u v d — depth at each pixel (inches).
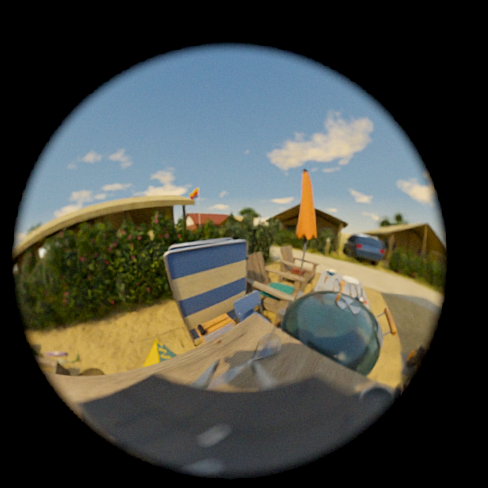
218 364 4.49
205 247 30.66
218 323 33.90
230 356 5.49
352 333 6.50
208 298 35.93
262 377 2.59
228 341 6.69
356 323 7.08
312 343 9.26
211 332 30.02
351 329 6.96
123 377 2.32
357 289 25.24
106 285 38.86
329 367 3.03
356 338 5.69
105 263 37.49
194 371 4.31
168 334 41.47
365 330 5.58
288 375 3.63
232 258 38.27
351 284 29.57
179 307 29.34
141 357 25.79
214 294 37.16
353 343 5.53
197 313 34.47
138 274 50.43
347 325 7.71
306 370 3.54
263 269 67.18
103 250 34.02
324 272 45.02
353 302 10.39
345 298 11.86
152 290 58.78
